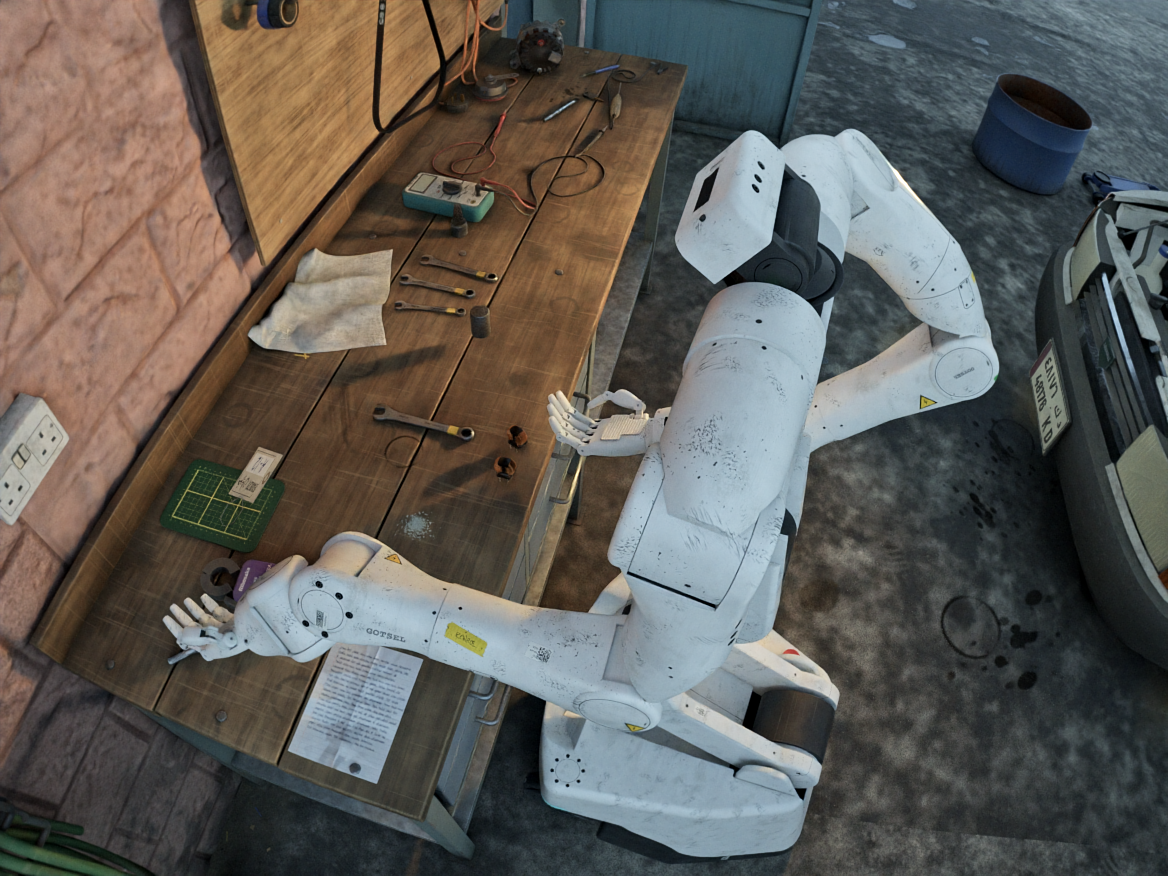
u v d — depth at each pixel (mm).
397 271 1419
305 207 1309
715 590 492
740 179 531
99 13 740
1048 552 2111
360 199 1542
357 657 950
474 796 1420
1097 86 4652
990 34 4965
